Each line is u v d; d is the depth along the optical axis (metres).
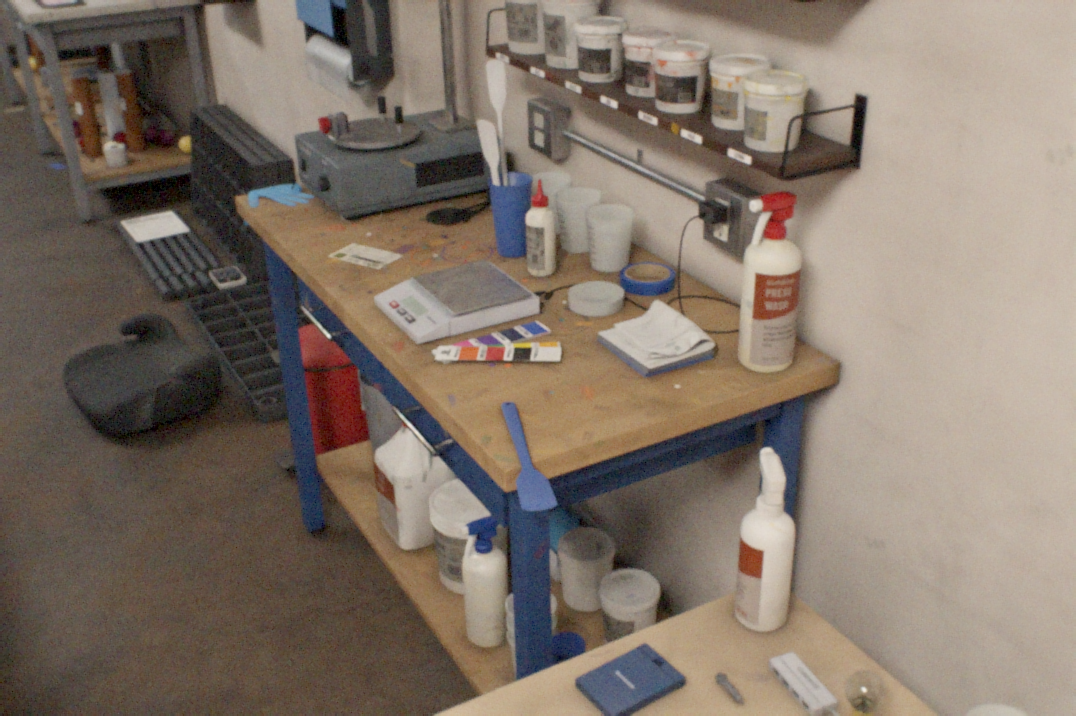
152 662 2.559
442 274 2.070
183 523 3.023
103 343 3.973
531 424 1.678
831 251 1.791
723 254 2.043
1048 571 1.564
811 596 2.062
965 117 1.500
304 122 4.038
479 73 2.724
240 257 4.554
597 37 2.011
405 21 2.651
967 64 1.476
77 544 2.952
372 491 2.779
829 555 1.986
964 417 1.631
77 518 3.054
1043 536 1.557
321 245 2.314
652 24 2.061
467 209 2.437
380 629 2.638
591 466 1.698
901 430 1.751
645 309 2.011
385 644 2.593
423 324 1.930
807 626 1.517
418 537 2.553
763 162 1.646
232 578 2.815
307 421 2.822
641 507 2.544
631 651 1.461
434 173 2.470
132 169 5.026
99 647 2.606
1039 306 1.470
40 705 2.449
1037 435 1.524
